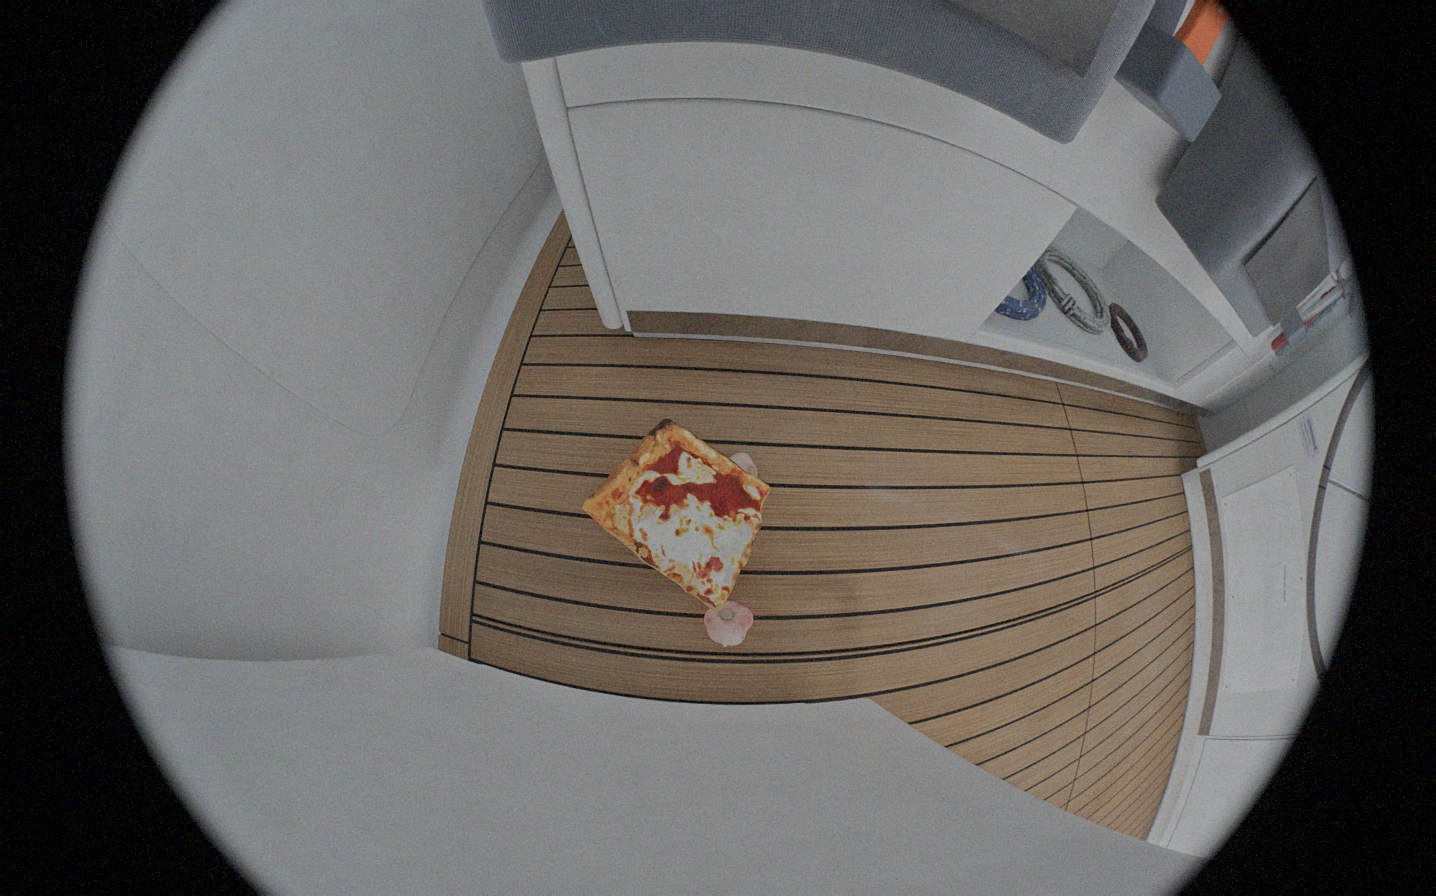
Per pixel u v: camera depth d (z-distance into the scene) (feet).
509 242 1.828
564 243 2.096
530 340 1.785
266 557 0.465
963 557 1.399
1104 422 1.725
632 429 1.604
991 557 1.394
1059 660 1.141
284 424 0.584
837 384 1.726
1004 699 1.100
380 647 0.881
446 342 1.425
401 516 1.149
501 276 1.820
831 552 1.417
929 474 1.557
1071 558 1.366
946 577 1.366
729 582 1.114
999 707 1.086
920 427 1.651
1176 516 1.414
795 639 1.276
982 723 1.062
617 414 1.630
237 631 0.277
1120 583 1.270
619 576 1.357
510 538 1.388
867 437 1.622
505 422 1.597
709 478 1.244
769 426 1.629
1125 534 1.396
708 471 1.251
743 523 1.237
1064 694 1.050
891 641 1.263
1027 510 1.483
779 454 1.579
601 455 1.552
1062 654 1.153
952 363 1.816
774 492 1.512
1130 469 1.582
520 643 1.214
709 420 1.632
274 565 0.490
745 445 1.591
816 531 1.451
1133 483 1.539
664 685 1.190
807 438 1.612
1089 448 1.638
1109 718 0.899
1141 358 1.480
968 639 1.245
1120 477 1.558
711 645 1.263
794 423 1.638
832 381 1.732
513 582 1.315
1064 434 1.670
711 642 1.268
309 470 0.687
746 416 1.644
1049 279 1.624
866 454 1.589
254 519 0.443
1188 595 1.118
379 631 0.901
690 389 1.690
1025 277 1.651
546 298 1.903
